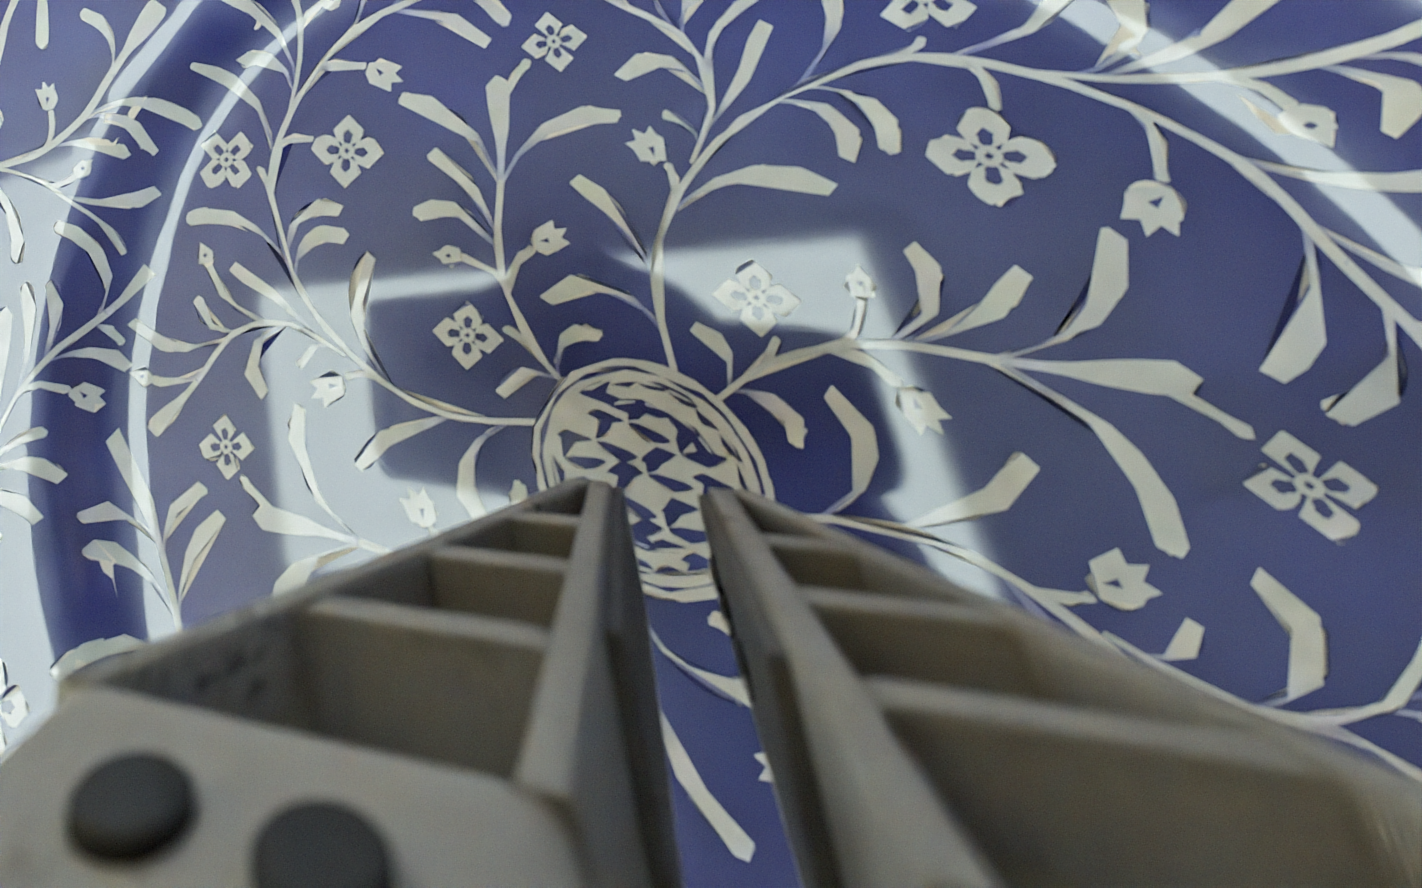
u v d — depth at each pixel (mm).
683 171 112
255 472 126
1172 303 87
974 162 99
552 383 111
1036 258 93
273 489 124
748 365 102
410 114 132
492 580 52
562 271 115
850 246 101
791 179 106
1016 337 92
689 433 103
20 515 131
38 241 145
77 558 128
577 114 121
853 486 94
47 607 125
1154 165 91
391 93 135
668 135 114
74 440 135
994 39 101
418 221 126
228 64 149
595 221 115
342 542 117
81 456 135
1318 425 80
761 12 114
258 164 142
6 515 131
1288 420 81
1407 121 81
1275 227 86
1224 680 78
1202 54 92
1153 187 91
